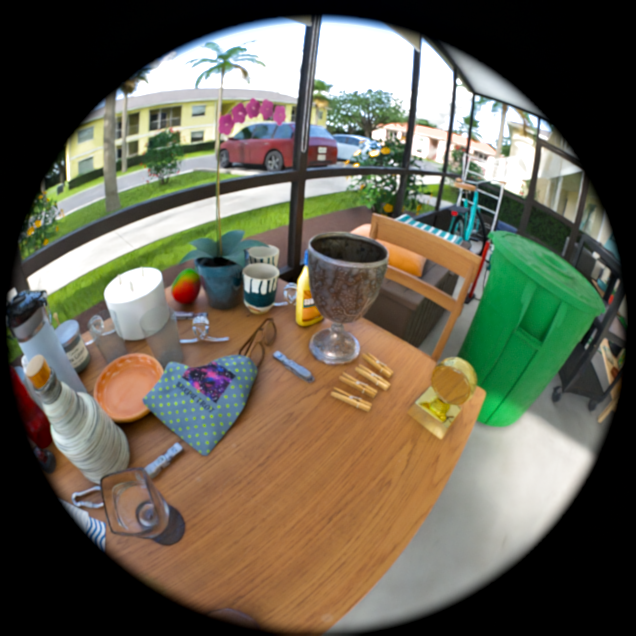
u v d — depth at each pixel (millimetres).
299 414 455
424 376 539
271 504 328
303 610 199
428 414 434
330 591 226
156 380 461
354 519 317
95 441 256
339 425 443
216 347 559
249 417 440
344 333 581
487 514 855
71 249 540
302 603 208
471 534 790
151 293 520
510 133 13559
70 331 412
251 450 393
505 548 683
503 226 3202
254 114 447
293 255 1396
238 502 323
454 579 625
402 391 507
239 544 272
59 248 501
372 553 273
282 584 231
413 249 940
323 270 423
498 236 1042
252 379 475
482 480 1004
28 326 229
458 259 829
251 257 670
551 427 1198
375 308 1224
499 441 1171
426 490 350
